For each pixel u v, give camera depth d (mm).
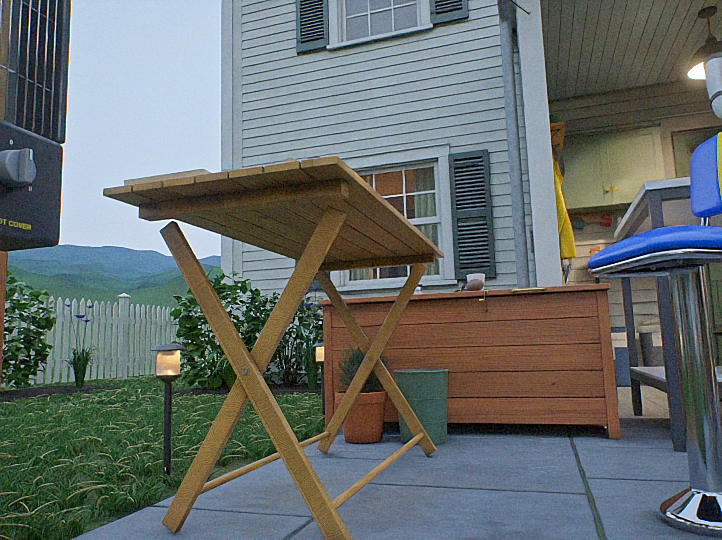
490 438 2148
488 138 5075
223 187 1072
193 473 1130
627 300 2722
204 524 1190
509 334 2213
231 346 1112
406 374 2083
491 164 5044
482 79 5163
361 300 2393
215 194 1118
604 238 4669
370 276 5549
